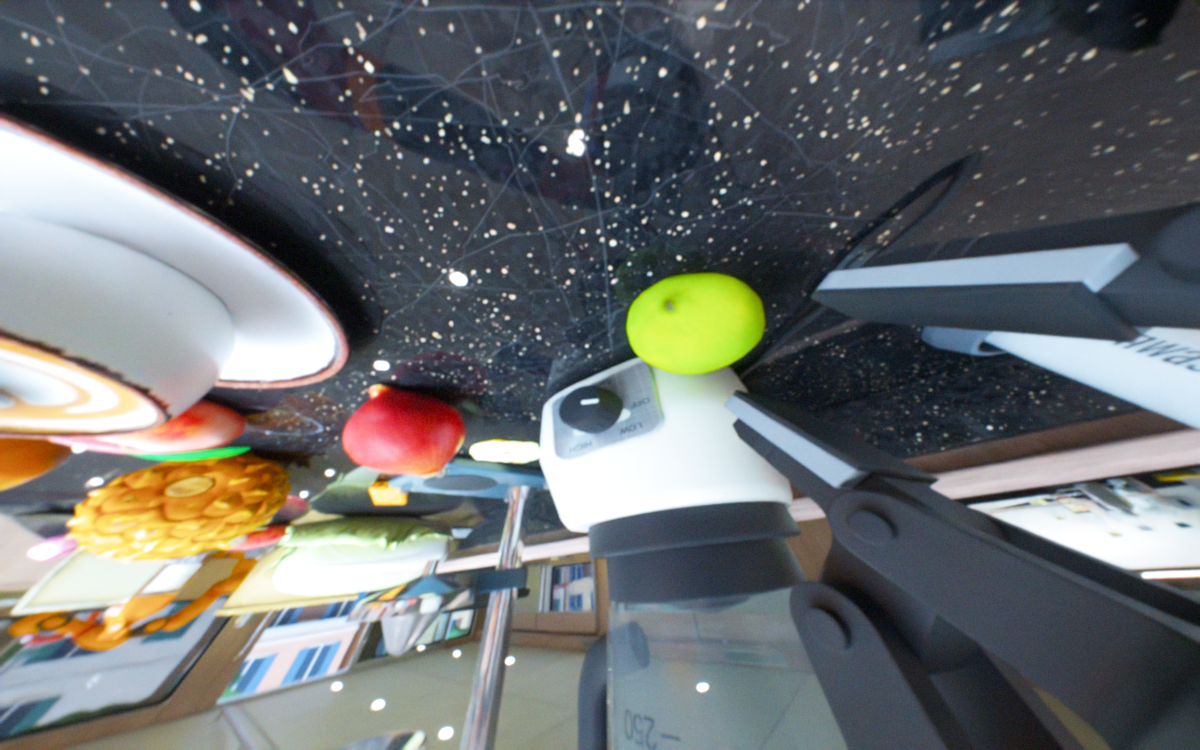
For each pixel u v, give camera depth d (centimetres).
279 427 23.5
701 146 10.0
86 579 47.9
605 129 9.3
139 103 7.9
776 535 12.4
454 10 7.1
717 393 14.9
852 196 11.9
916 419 25.3
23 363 7.9
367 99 8.2
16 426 10.2
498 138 9.3
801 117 9.5
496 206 11.0
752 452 13.5
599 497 14.3
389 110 8.5
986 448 22.9
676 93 8.8
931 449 23.5
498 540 53.9
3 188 8.6
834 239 13.6
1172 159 11.9
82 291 7.9
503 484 39.6
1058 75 9.2
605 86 8.5
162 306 9.5
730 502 13.0
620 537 13.1
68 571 46.9
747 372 22.1
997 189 12.2
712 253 13.6
